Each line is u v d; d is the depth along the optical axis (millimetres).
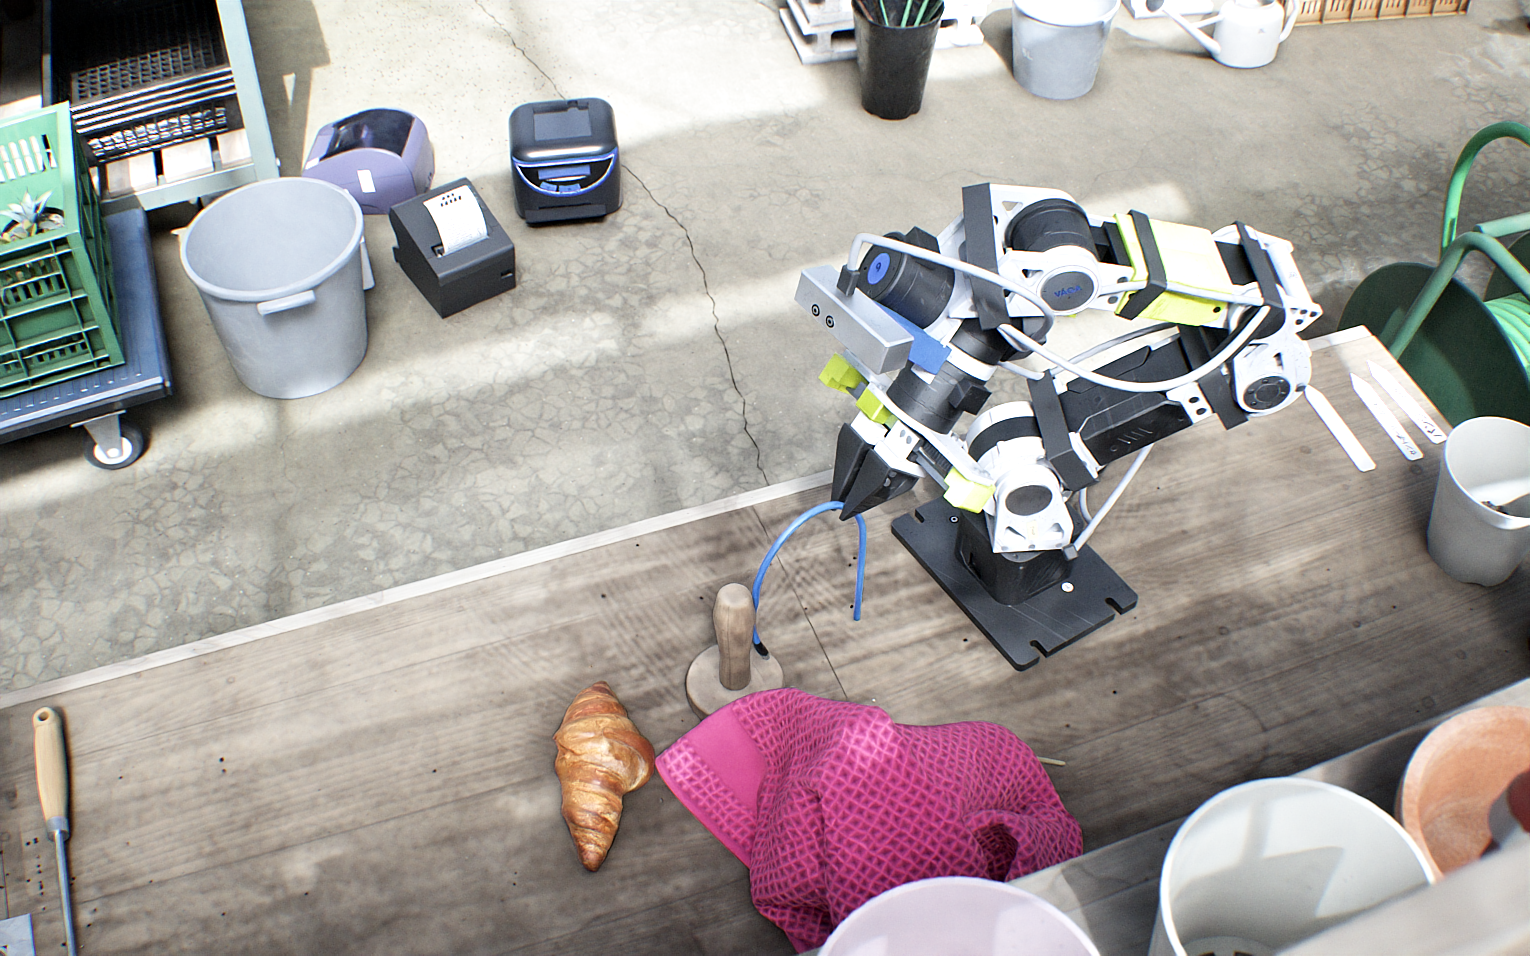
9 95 2912
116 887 1142
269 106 3195
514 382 2645
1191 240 1118
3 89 2928
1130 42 3354
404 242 2749
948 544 1359
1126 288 1076
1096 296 1079
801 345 2705
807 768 1084
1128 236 1101
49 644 2278
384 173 2866
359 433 2568
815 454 2538
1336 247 2897
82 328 2309
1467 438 1335
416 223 2711
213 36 2989
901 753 1064
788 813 1091
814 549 1368
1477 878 230
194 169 2725
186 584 2357
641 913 1140
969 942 575
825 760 1069
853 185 2999
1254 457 1440
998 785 1130
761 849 1145
